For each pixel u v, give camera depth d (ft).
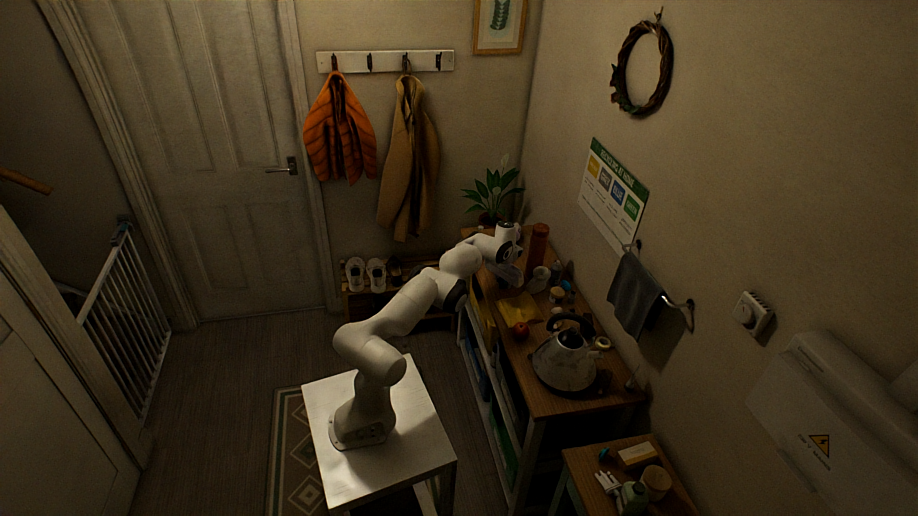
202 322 9.957
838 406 3.084
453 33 7.444
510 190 8.612
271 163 8.308
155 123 7.541
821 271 3.440
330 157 7.997
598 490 5.038
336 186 8.555
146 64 7.017
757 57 3.786
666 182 4.998
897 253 2.975
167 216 8.459
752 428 4.202
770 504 4.099
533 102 8.183
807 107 3.425
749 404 3.701
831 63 3.243
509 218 9.805
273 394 8.672
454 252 5.420
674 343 5.131
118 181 7.709
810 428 3.212
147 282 8.683
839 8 3.182
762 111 3.789
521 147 8.879
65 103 6.908
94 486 6.295
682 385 5.074
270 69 7.398
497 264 6.876
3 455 4.969
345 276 9.200
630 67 5.420
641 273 5.125
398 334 4.915
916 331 2.937
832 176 3.298
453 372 9.225
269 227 9.019
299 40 7.052
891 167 2.963
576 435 6.514
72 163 7.403
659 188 5.117
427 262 9.637
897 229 2.962
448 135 8.424
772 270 3.842
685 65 4.570
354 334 4.767
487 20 7.421
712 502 4.799
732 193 4.164
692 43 4.454
